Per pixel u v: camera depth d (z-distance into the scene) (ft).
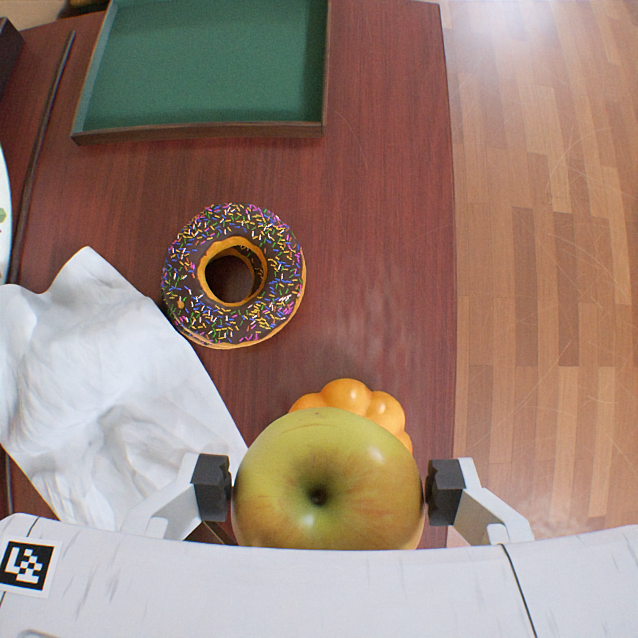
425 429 1.313
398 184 1.384
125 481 1.254
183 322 1.128
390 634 0.310
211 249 1.170
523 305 4.352
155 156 1.386
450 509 0.503
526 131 4.546
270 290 1.147
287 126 1.325
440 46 1.442
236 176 1.381
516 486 4.175
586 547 0.367
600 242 4.434
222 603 0.331
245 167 1.384
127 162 1.384
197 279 1.130
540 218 4.446
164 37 1.418
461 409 4.246
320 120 1.386
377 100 1.414
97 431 1.290
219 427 1.296
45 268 1.346
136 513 0.438
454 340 1.339
